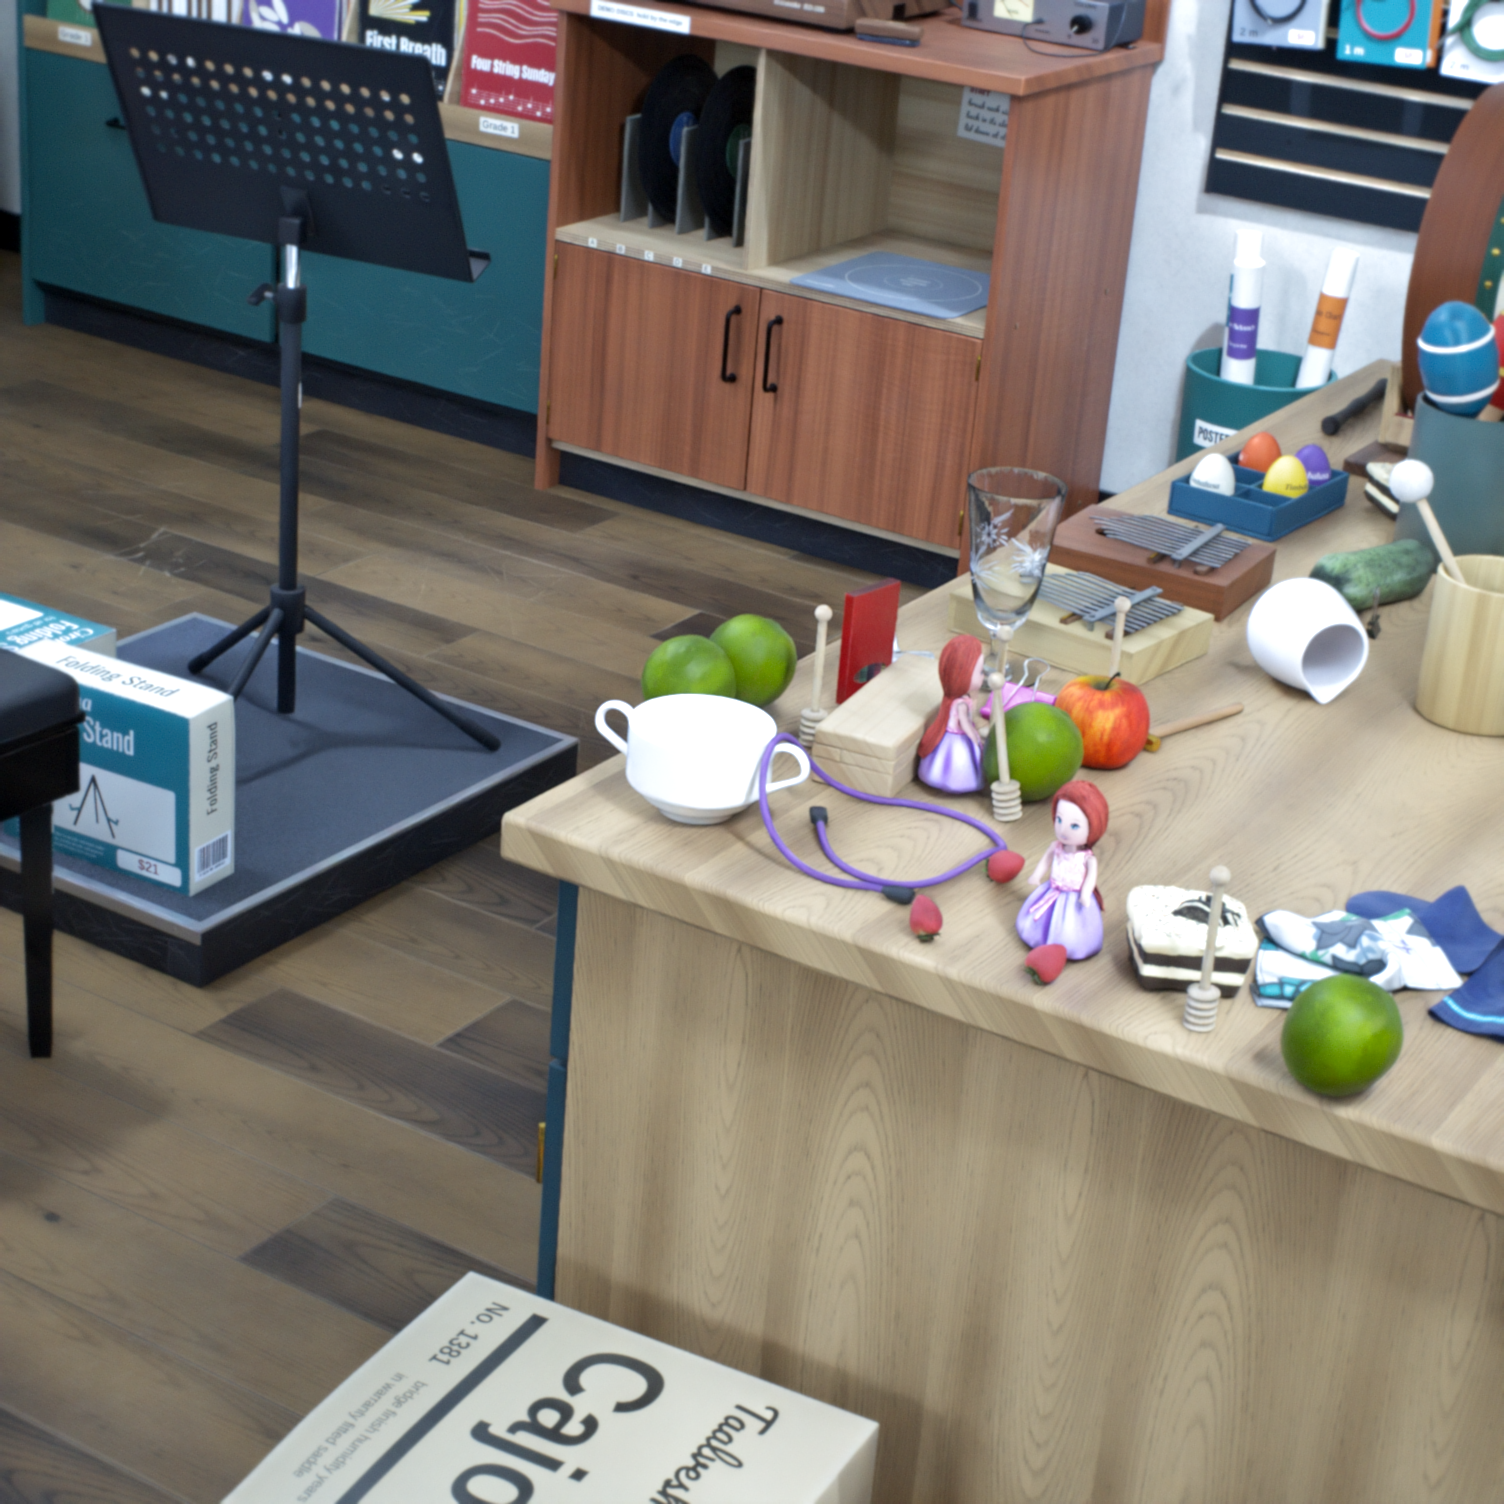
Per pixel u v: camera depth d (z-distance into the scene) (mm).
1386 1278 1807
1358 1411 1847
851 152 5171
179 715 3479
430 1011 3510
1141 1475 1955
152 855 3571
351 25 5462
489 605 4787
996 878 1994
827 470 5003
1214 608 2518
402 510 5190
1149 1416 1937
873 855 2032
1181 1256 1885
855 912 1947
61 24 5785
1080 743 2113
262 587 4783
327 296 5626
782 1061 2016
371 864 3752
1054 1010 1846
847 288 4910
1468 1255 1771
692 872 1985
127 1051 3368
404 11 5386
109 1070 3325
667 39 5297
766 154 4928
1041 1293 1955
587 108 5143
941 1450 2043
